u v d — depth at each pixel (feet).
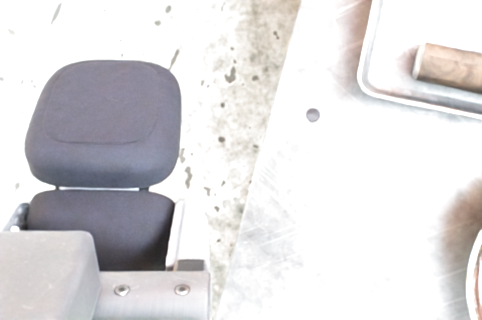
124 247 0.625
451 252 1.112
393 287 1.146
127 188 0.642
